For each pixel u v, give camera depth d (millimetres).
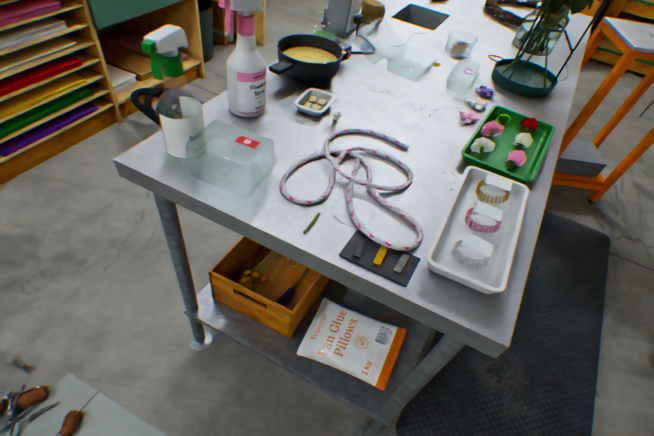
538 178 893
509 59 1232
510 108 1090
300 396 1377
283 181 768
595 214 2227
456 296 651
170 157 787
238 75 826
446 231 742
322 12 3668
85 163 1994
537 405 1452
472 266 686
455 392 1445
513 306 652
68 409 1263
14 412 1217
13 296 1487
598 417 1461
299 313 1180
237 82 838
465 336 631
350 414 1359
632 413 1487
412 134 946
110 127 2203
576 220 2173
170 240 965
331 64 991
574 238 2063
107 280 1579
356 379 1181
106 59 2347
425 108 1033
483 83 1169
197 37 2450
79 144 2081
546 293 1800
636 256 2046
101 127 2167
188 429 1267
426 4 1559
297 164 807
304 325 1275
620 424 1454
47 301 1491
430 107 1040
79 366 1352
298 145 864
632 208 2306
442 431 1351
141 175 756
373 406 1135
